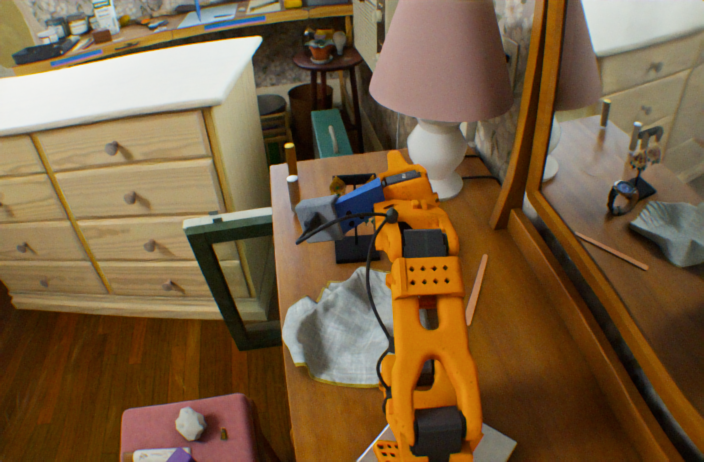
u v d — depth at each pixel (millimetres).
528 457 426
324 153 1361
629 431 419
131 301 1471
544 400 480
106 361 1354
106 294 1463
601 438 430
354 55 1849
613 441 424
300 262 681
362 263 675
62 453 1078
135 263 1340
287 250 702
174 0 2157
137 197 1154
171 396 1266
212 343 1431
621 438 426
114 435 1140
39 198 1144
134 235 1251
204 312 1484
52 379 1277
